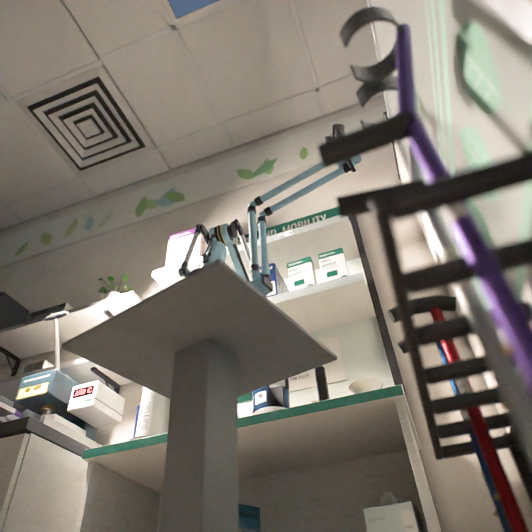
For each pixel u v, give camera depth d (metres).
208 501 0.774
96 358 1.024
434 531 0.951
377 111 2.652
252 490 1.522
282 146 2.771
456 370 0.615
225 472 0.842
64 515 1.314
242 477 1.550
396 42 0.667
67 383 1.708
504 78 0.542
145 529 1.497
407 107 0.554
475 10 0.571
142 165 3.042
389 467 1.418
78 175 3.066
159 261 2.499
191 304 0.893
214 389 0.922
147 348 1.004
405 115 0.538
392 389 1.150
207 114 2.789
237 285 0.856
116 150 2.929
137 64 2.540
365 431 1.299
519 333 0.335
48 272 2.816
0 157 2.938
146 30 2.409
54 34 2.399
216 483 0.809
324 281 1.696
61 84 2.594
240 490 1.536
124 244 2.718
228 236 1.365
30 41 2.419
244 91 2.691
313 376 1.707
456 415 1.466
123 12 2.338
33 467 1.257
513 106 0.540
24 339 2.252
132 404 1.950
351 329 1.782
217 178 2.801
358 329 1.771
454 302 0.867
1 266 3.052
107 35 2.417
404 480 1.381
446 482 1.358
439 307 0.875
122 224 2.852
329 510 1.402
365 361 1.676
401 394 1.134
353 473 1.444
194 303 0.891
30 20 2.343
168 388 1.149
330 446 1.374
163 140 2.908
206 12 2.356
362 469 1.442
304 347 1.036
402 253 1.949
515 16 0.433
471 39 0.612
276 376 1.131
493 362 0.441
